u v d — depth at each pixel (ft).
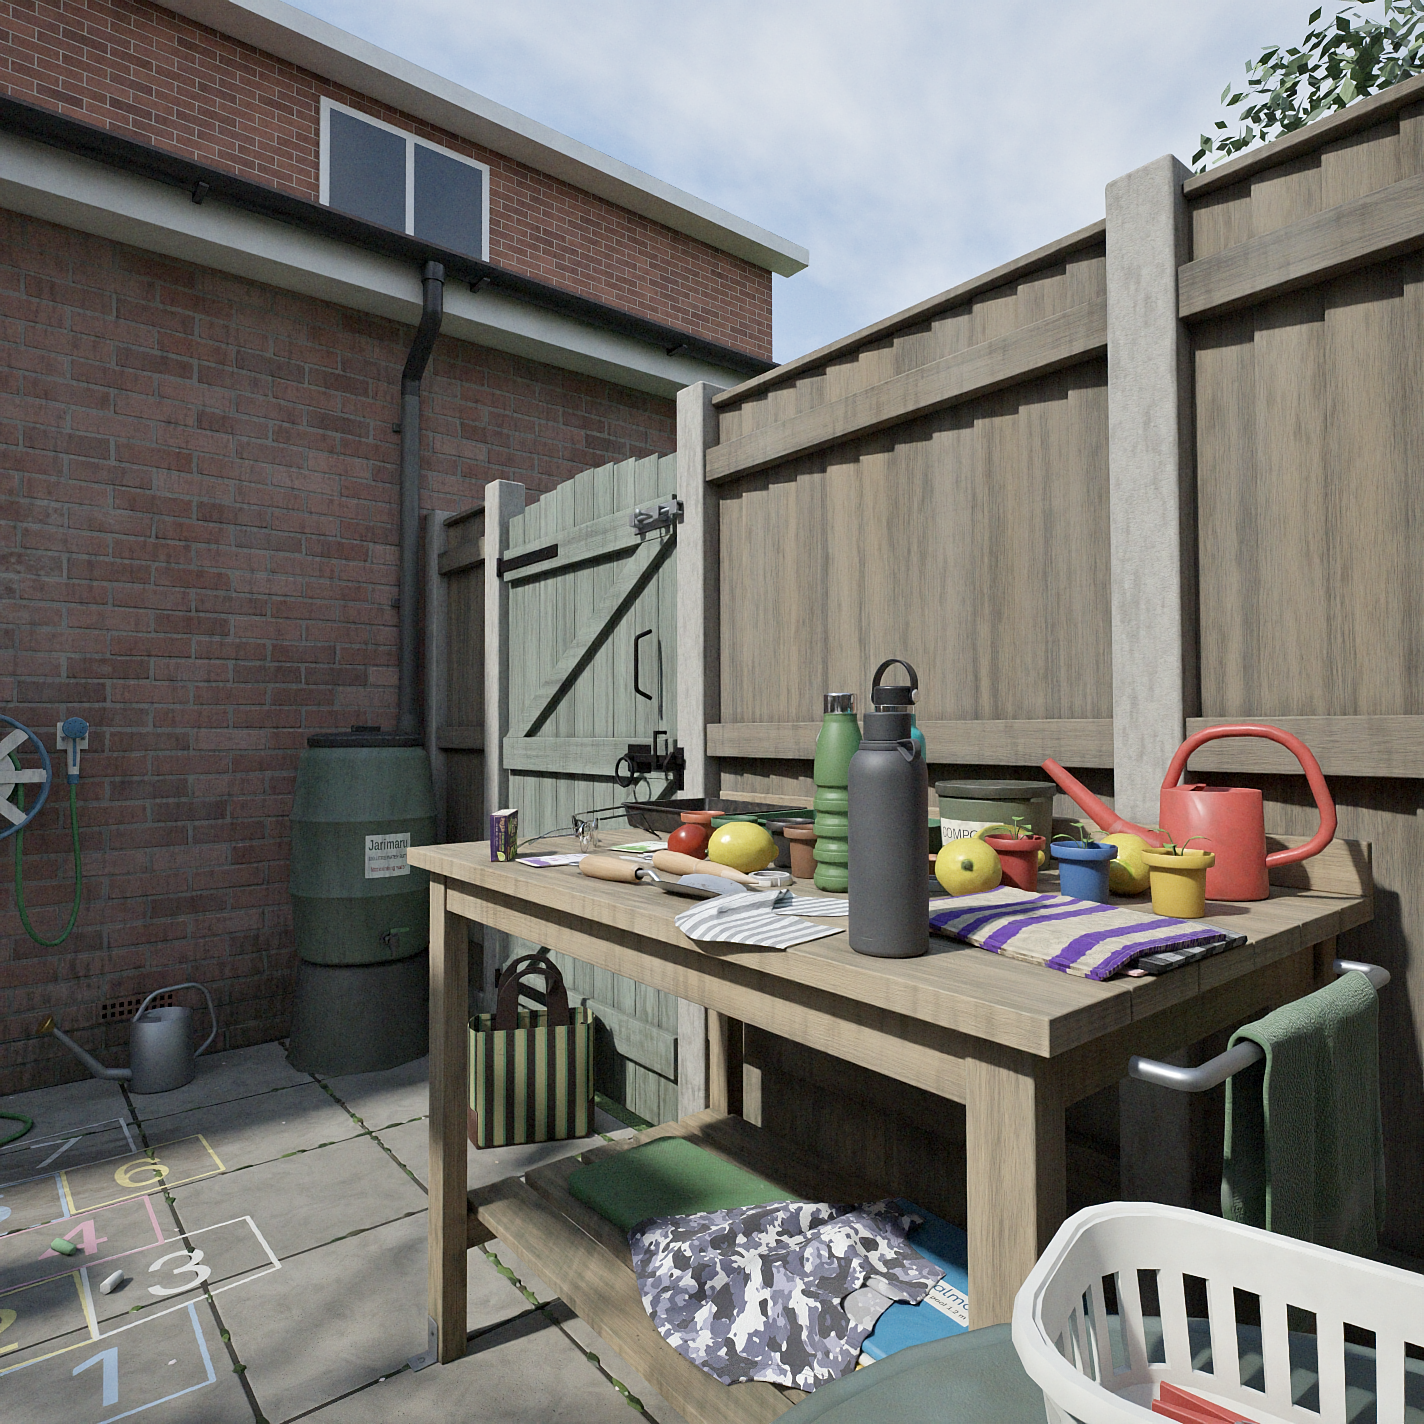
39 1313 5.306
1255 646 4.057
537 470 12.201
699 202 25.073
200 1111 8.120
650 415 13.411
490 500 9.736
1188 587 4.194
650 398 13.421
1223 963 2.636
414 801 9.455
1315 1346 1.587
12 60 16.269
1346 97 26.404
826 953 2.641
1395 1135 3.625
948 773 5.304
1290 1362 1.537
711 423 6.963
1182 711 4.130
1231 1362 1.424
